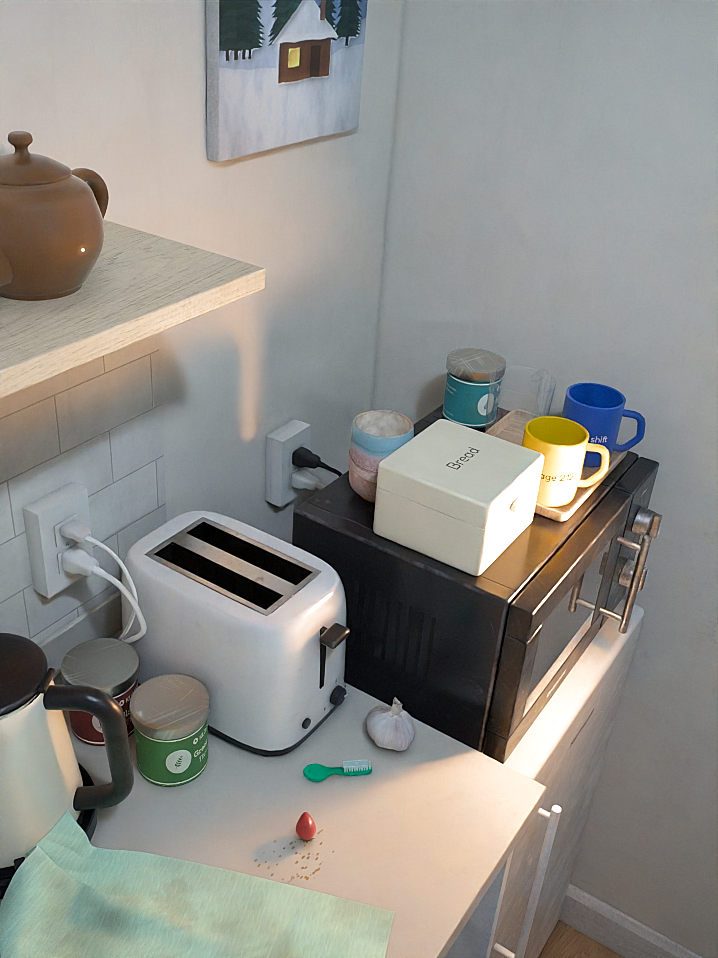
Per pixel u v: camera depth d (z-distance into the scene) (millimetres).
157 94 1061
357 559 1202
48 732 935
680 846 1751
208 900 973
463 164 1447
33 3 896
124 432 1193
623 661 1519
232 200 1226
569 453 1218
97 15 960
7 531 1084
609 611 1388
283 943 939
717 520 1453
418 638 1198
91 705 920
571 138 1342
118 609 1291
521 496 1151
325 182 1383
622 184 1329
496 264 1484
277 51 1171
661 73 1245
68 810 983
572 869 1852
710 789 1663
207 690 1093
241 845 1032
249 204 1257
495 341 1540
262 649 1055
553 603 1146
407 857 1034
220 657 1088
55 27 925
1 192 769
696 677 1586
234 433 1403
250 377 1389
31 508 1089
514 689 1144
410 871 1019
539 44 1315
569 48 1295
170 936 935
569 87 1316
